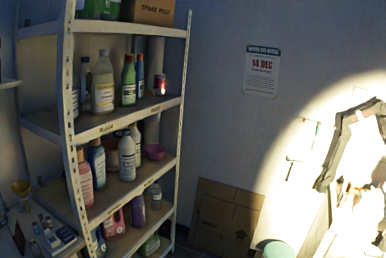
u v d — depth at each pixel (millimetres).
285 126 1438
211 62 1517
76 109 821
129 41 1395
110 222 1186
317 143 1379
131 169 1152
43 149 1007
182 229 2020
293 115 1399
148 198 1653
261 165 1573
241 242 1705
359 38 1097
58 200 929
